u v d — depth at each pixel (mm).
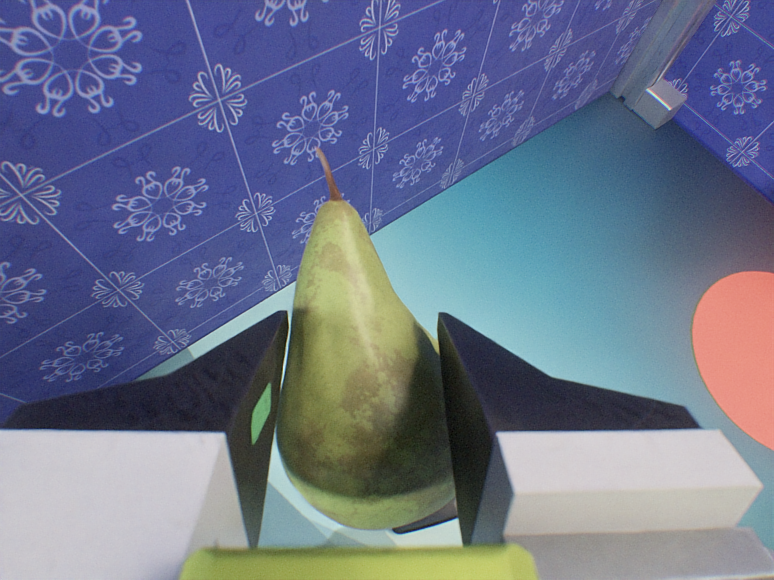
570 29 440
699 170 587
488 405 84
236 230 364
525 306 496
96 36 197
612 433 76
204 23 223
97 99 219
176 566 56
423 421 122
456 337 116
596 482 68
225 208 336
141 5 199
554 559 68
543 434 76
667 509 70
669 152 595
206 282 392
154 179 277
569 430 80
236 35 238
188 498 63
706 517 72
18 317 291
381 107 358
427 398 124
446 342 121
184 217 317
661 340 490
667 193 568
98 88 215
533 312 494
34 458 67
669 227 548
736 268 532
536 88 492
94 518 60
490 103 456
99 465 67
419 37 323
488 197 549
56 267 280
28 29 180
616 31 503
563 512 69
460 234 526
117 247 300
